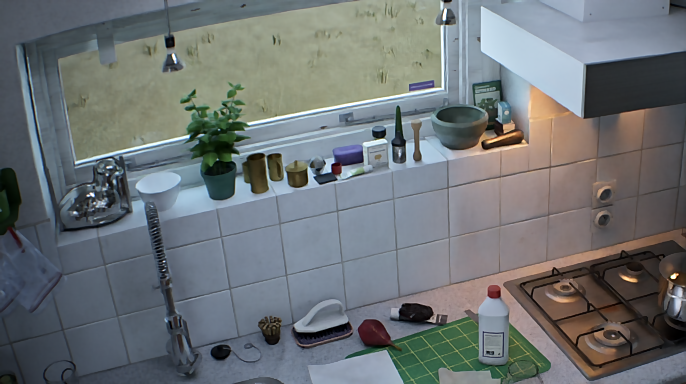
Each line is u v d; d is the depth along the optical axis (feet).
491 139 7.851
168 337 7.332
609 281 8.432
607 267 8.643
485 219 8.184
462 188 7.907
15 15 5.451
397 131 7.528
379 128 7.668
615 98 6.087
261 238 7.279
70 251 6.542
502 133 8.051
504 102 8.027
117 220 6.814
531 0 7.300
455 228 8.089
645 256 8.823
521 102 7.934
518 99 7.974
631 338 7.638
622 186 8.697
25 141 5.964
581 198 8.548
